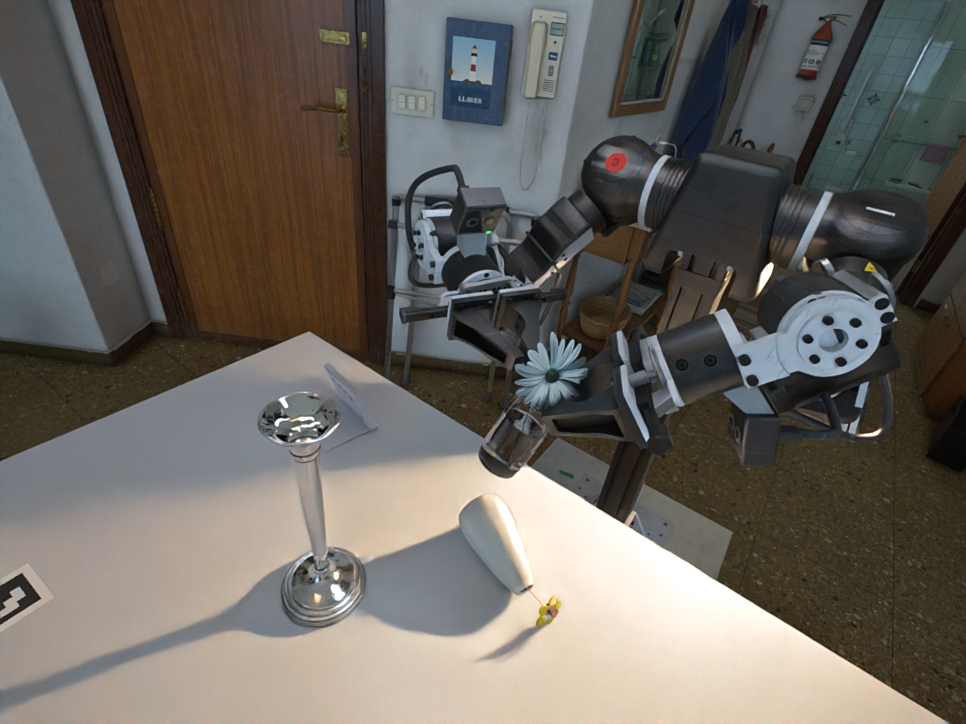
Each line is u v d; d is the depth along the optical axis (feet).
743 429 1.165
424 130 5.608
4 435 5.553
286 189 6.115
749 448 1.173
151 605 1.668
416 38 5.120
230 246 6.603
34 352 6.682
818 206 1.857
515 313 1.517
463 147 5.677
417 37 5.115
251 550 1.871
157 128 5.828
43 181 5.398
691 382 1.107
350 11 5.026
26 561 1.748
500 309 1.530
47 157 5.409
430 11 4.982
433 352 7.295
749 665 1.709
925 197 15.724
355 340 7.292
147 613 1.646
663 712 1.560
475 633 1.702
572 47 5.059
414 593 1.798
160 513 1.962
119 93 5.611
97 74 5.486
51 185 5.498
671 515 3.623
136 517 1.936
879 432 1.478
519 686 1.579
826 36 10.239
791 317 1.006
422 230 1.720
